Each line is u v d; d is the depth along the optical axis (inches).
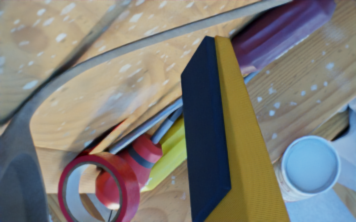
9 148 15.43
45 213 17.14
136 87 20.08
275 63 27.61
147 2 15.53
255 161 5.17
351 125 37.17
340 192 56.96
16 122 15.67
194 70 5.90
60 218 40.93
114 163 21.60
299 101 27.32
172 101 22.81
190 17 18.10
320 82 27.23
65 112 18.04
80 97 17.79
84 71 15.67
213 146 5.32
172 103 22.75
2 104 15.07
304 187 27.16
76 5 13.45
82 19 14.14
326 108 27.11
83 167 22.35
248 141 5.26
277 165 28.83
